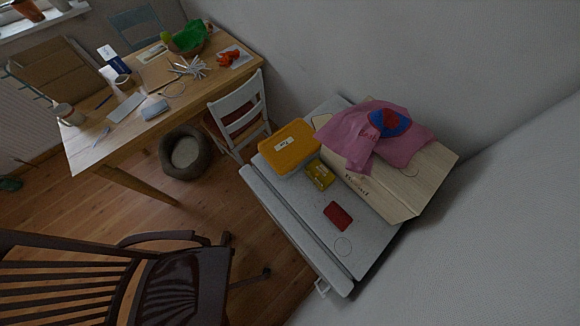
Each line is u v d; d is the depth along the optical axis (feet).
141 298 2.816
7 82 4.126
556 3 0.973
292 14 2.546
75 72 3.131
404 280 1.215
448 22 1.381
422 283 1.031
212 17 4.570
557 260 0.544
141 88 3.507
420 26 1.535
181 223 4.693
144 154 5.585
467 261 0.865
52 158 5.734
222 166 5.425
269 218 4.706
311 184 2.115
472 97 1.555
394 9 1.602
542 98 1.234
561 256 0.542
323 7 2.121
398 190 1.492
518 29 1.136
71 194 5.132
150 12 4.562
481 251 0.837
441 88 1.704
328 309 2.055
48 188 5.239
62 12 4.107
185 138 5.745
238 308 3.845
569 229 0.578
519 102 1.340
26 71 2.712
